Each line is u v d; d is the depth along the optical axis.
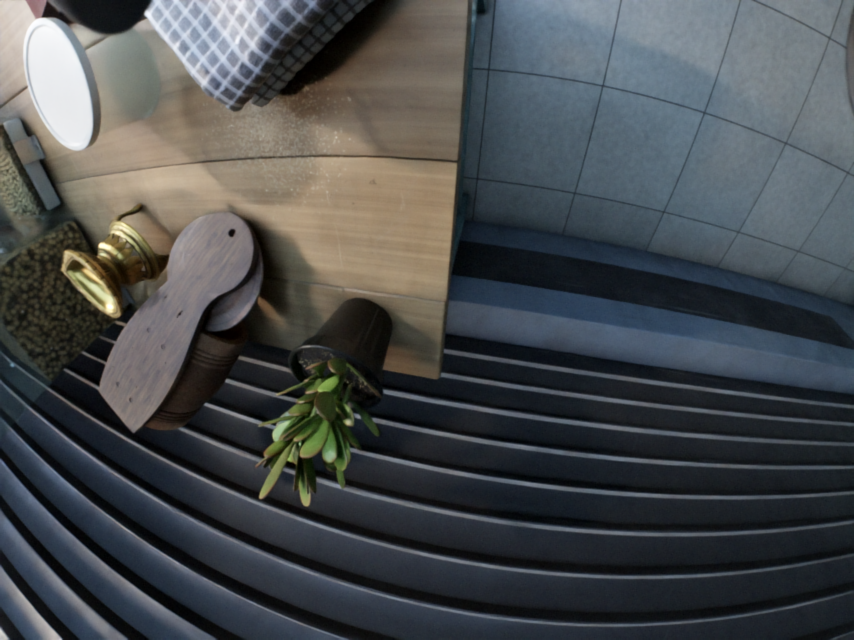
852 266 0.635
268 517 0.393
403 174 0.249
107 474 0.394
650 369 0.615
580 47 0.556
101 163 0.286
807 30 0.338
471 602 0.323
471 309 0.632
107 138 0.260
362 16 0.169
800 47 0.370
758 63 0.438
